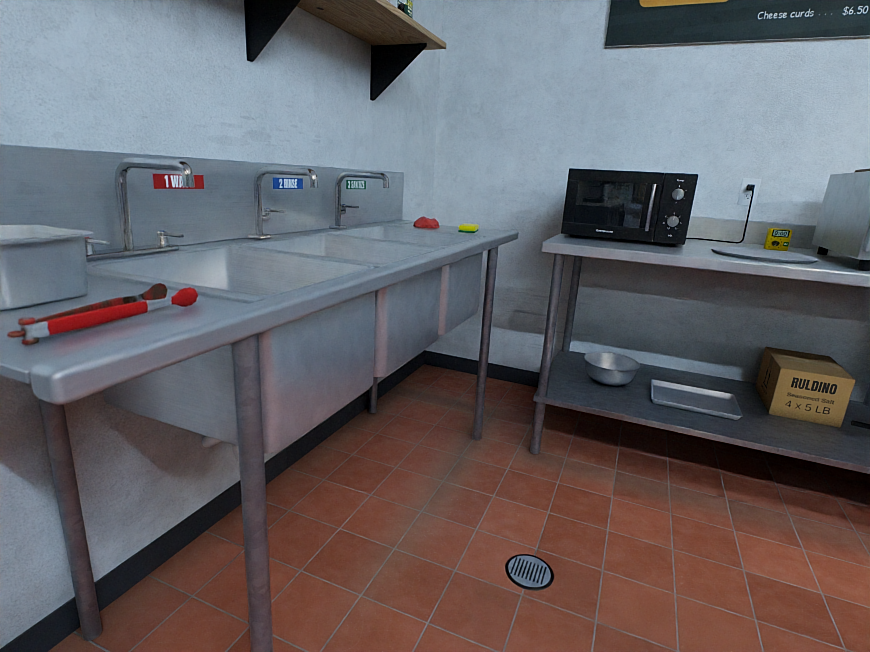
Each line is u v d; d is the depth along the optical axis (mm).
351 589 1376
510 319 2781
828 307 2190
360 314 1120
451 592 1385
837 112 2020
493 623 1296
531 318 2732
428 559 1500
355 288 995
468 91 2572
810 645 1285
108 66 1076
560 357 2525
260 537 859
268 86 1514
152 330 654
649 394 2131
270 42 1493
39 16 946
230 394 904
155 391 986
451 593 1382
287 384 914
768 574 1518
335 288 932
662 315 2465
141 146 1173
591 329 2618
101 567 1254
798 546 1648
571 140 2436
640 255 1720
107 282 894
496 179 2624
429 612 1318
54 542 1134
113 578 1284
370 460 2001
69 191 1016
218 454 1569
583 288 2584
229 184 1397
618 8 2210
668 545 1618
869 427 1832
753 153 2163
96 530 1225
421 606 1335
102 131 1086
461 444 2161
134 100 1140
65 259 753
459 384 2791
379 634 1247
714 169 2233
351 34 1850
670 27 2152
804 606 1407
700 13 2100
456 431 2270
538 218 2588
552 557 1537
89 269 957
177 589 1344
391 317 1268
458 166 2687
